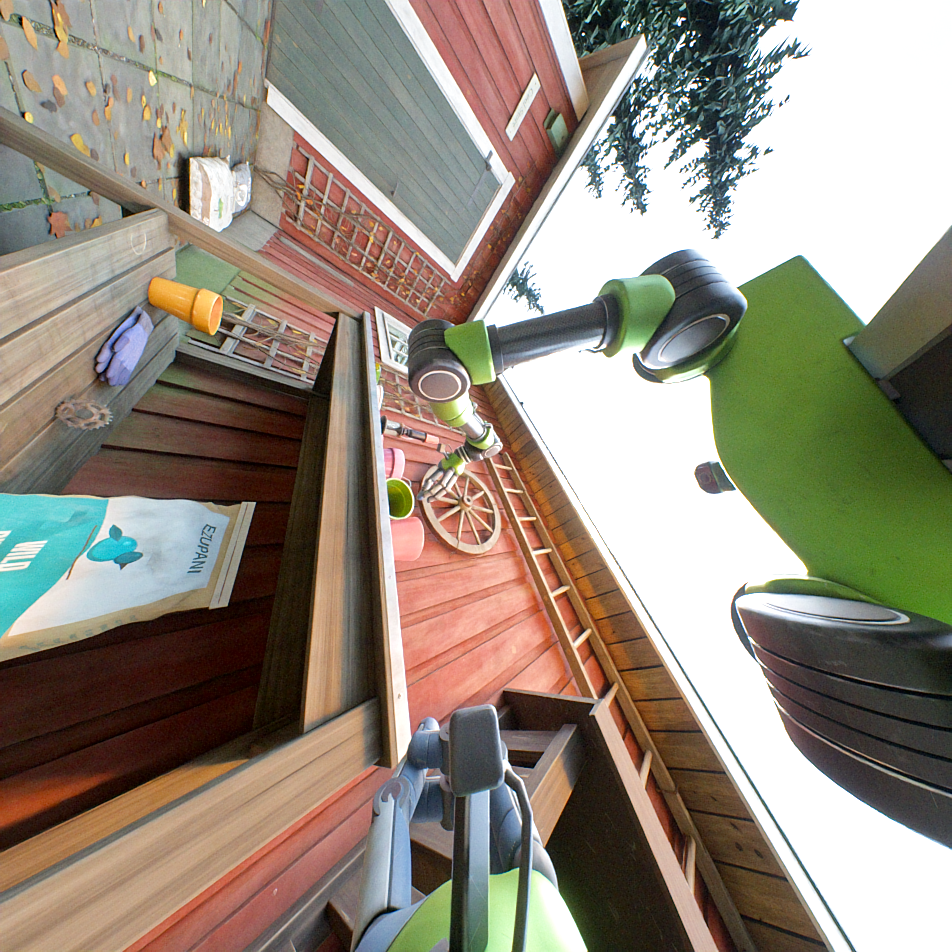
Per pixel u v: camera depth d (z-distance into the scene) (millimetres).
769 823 1004
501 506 1844
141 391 761
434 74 1976
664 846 483
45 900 157
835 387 281
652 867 459
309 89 1860
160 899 177
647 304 288
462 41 1910
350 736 285
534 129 2414
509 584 1402
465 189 2579
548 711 753
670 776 1259
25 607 311
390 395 1715
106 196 611
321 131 2021
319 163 2144
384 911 89
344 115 1997
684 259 299
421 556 1119
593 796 614
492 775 71
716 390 359
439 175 2438
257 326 1289
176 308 702
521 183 2665
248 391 1069
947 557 218
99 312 530
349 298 2428
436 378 333
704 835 1135
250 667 615
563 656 1302
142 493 670
